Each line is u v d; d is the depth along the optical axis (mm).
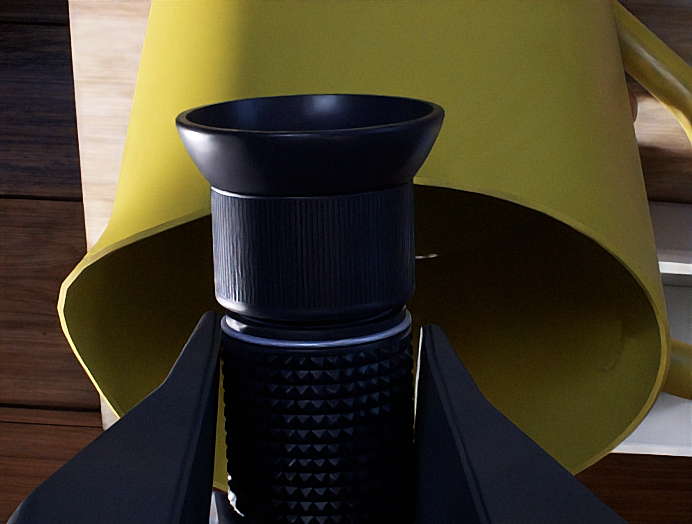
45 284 1052
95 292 395
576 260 458
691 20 604
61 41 1181
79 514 218
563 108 378
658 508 979
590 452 425
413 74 367
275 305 258
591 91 392
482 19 384
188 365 262
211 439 267
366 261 258
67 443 982
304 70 371
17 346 1022
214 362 265
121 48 618
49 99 1146
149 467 231
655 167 663
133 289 428
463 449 244
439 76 368
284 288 257
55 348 1023
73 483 225
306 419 262
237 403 269
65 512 218
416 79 366
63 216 1086
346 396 262
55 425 989
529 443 246
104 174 669
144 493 224
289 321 262
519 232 481
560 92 381
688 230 662
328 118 283
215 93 379
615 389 424
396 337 265
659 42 503
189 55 396
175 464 232
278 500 267
